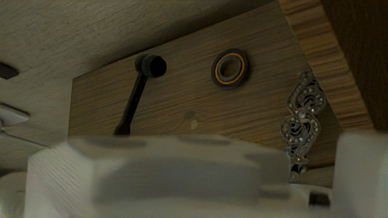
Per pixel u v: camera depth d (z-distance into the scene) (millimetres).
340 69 146
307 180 307
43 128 689
